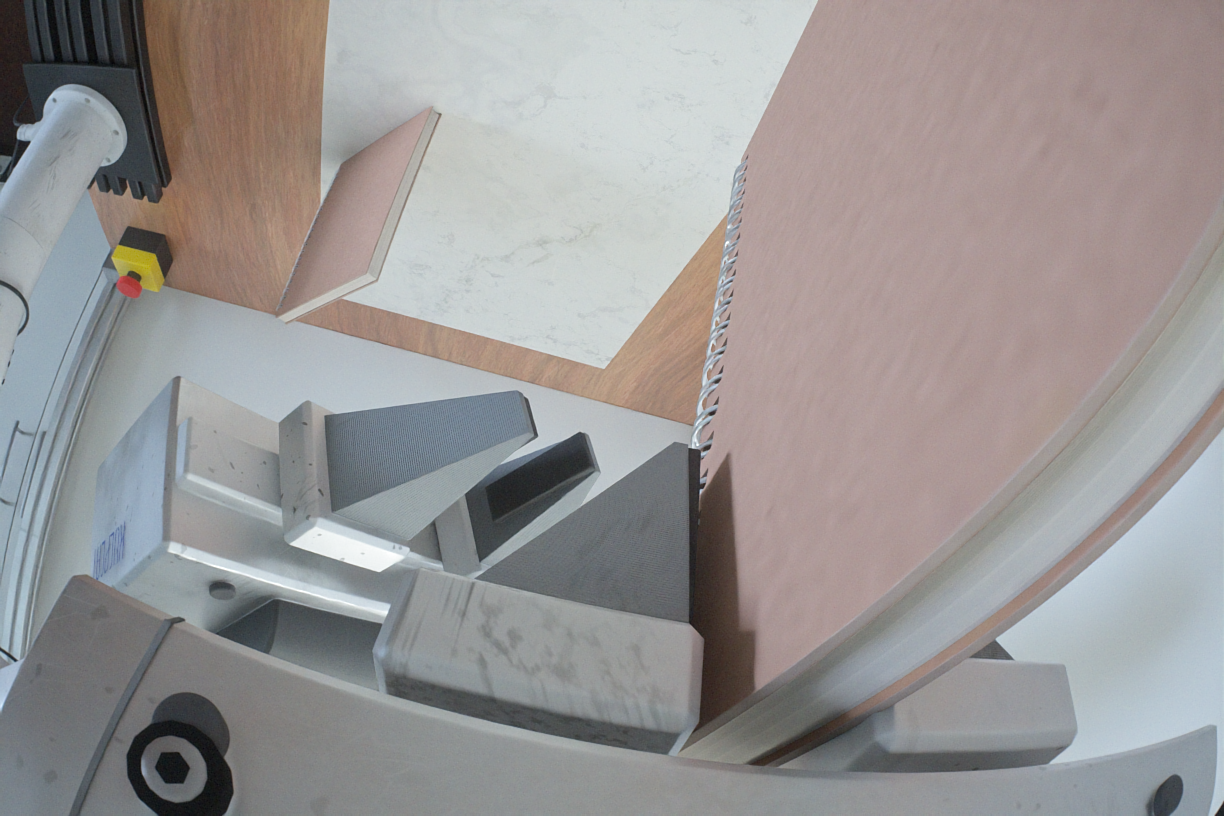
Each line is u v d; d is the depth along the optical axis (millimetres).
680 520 83
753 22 456
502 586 64
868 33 104
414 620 58
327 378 963
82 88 486
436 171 660
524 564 71
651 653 59
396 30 502
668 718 55
